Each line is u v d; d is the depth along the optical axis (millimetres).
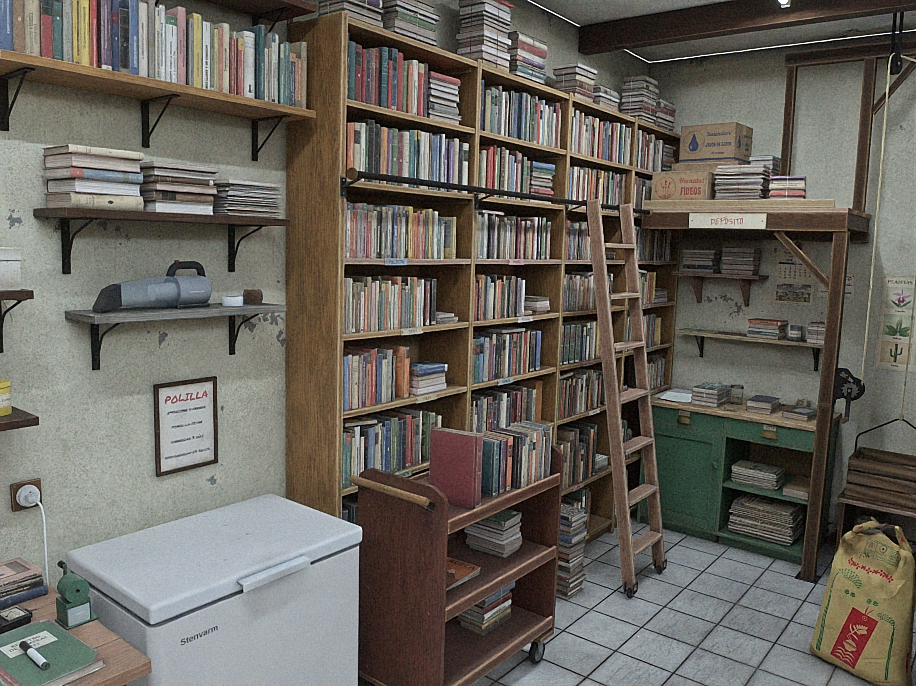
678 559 4443
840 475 4695
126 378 2445
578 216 4652
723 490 4666
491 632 3142
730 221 4286
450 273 3428
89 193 2094
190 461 2656
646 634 3554
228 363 2755
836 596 3273
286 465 3010
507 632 3145
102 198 2122
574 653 3370
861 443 4603
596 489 4874
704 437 4679
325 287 2774
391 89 2879
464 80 3289
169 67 2241
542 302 3927
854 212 4062
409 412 3253
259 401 2885
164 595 1985
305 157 2787
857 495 4284
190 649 2033
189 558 2224
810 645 3414
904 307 4392
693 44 4764
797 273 4761
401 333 3027
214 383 2697
